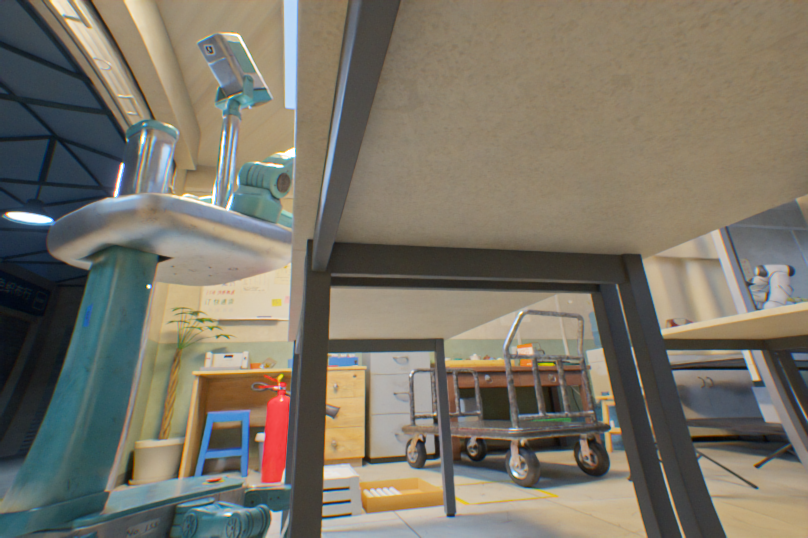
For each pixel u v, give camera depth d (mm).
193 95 3350
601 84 398
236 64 1581
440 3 311
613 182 580
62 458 950
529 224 707
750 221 5743
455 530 1548
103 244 1088
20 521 913
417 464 2957
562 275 829
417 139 465
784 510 1890
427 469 2943
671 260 2953
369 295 1132
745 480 2238
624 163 534
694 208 674
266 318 3832
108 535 916
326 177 453
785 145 514
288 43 2867
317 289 702
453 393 3468
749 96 426
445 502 1737
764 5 335
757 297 3821
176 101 2935
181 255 1173
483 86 393
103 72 2185
